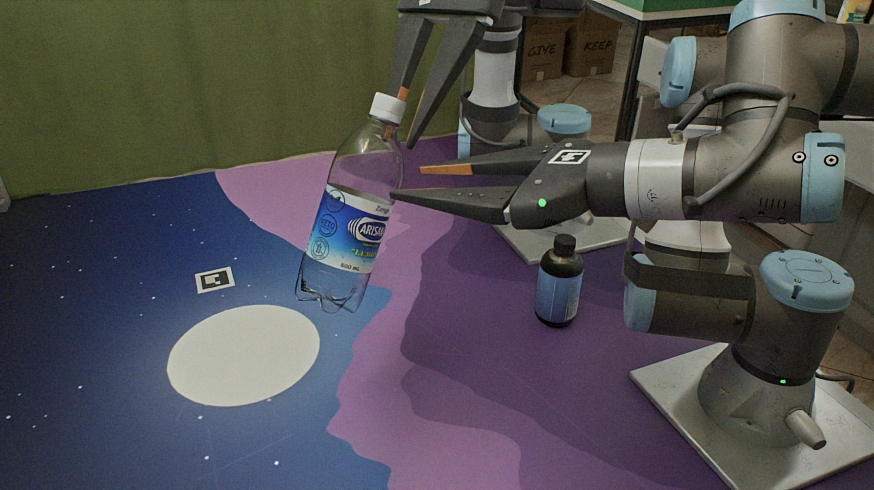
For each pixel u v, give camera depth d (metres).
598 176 0.476
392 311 0.926
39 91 1.105
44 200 1.180
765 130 0.423
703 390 0.762
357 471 0.693
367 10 1.259
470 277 1.001
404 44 0.650
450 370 0.826
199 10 1.134
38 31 1.057
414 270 1.014
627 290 0.726
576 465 0.705
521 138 1.013
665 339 0.886
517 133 1.013
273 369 0.822
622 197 0.471
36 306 0.921
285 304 0.935
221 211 1.159
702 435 0.731
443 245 1.077
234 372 0.816
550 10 0.903
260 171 1.298
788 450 0.716
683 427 0.740
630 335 0.891
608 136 3.443
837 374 1.935
